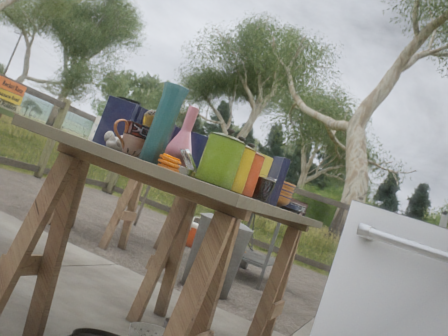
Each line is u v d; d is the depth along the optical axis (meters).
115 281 3.596
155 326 2.464
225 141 1.671
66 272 3.364
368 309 1.337
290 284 6.455
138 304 2.847
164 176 1.619
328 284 1.397
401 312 1.303
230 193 1.551
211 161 1.662
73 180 2.029
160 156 1.677
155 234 6.820
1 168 7.876
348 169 22.240
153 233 6.849
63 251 2.043
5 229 3.941
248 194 1.892
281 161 2.195
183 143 1.859
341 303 1.368
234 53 41.794
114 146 1.921
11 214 4.624
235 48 42.404
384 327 1.307
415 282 1.314
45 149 8.558
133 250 5.073
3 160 7.709
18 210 4.949
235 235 1.830
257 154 1.911
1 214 4.449
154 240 6.248
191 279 1.686
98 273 3.650
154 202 10.063
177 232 3.014
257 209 1.753
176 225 3.015
